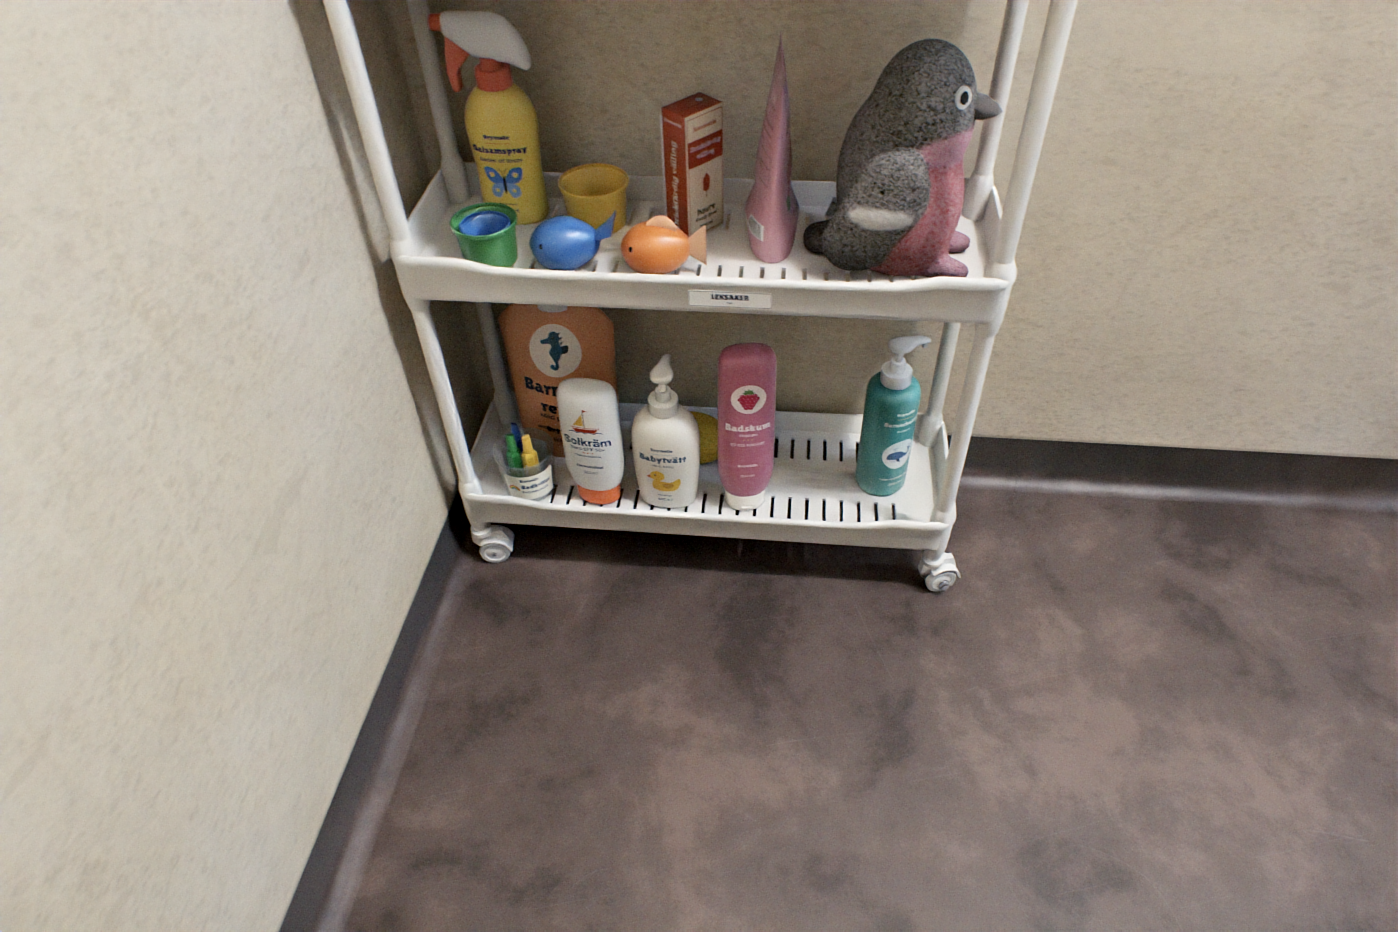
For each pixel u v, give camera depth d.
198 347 0.600
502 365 1.095
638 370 1.124
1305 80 0.822
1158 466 1.143
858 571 1.083
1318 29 0.793
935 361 1.070
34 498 0.476
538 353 1.012
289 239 0.701
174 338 0.576
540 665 1.001
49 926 0.502
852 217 0.771
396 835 0.871
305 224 0.722
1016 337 1.036
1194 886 0.824
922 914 0.812
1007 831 0.862
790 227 0.834
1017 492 1.167
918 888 0.828
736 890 0.830
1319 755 0.909
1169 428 1.101
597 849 0.858
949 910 0.814
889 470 1.017
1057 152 0.888
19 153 0.454
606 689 0.978
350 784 0.855
